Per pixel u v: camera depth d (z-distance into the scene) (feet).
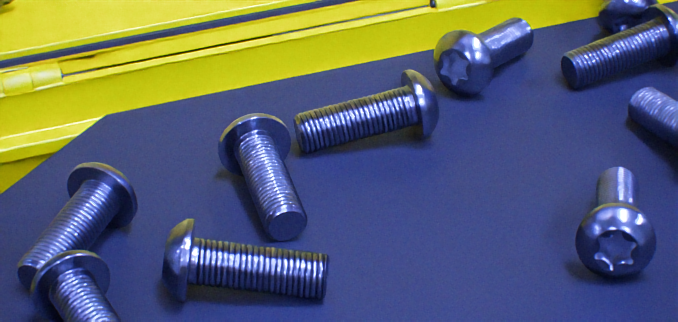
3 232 1.439
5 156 1.591
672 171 1.523
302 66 1.707
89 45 1.626
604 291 1.355
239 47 1.673
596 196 1.433
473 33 1.629
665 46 1.679
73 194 1.437
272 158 1.459
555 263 1.392
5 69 1.597
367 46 1.728
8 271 1.386
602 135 1.583
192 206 1.476
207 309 1.338
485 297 1.349
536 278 1.373
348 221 1.453
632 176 1.449
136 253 1.410
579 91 1.663
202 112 1.629
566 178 1.514
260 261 1.325
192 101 1.650
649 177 1.514
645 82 1.679
